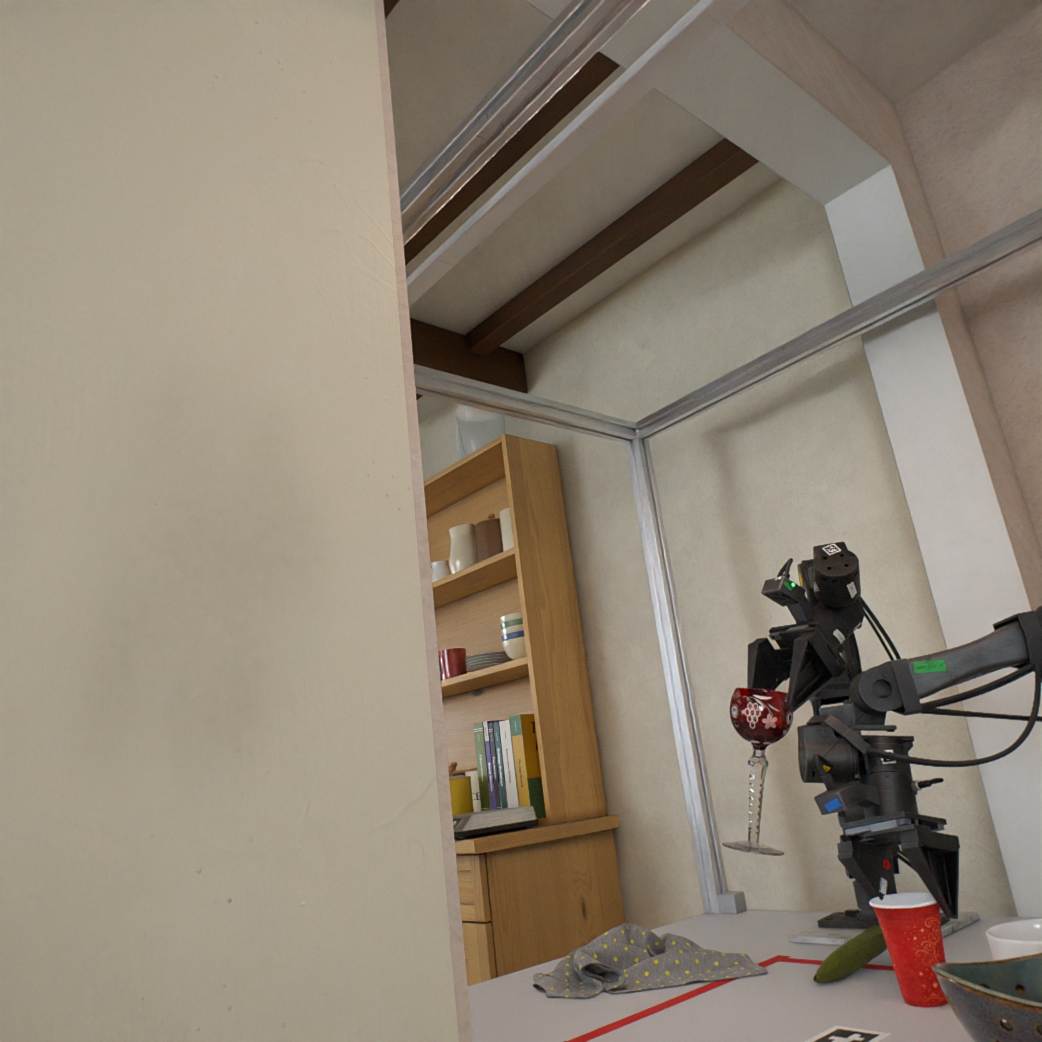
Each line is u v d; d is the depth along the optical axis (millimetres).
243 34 608
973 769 1518
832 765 1024
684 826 1989
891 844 1028
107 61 524
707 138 1839
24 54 488
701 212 2088
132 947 383
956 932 1229
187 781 422
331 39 669
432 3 1442
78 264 470
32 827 372
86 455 440
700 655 2014
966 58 1682
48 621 403
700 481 2076
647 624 2152
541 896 1923
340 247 605
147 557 445
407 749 512
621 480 2282
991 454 1460
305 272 576
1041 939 904
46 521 417
